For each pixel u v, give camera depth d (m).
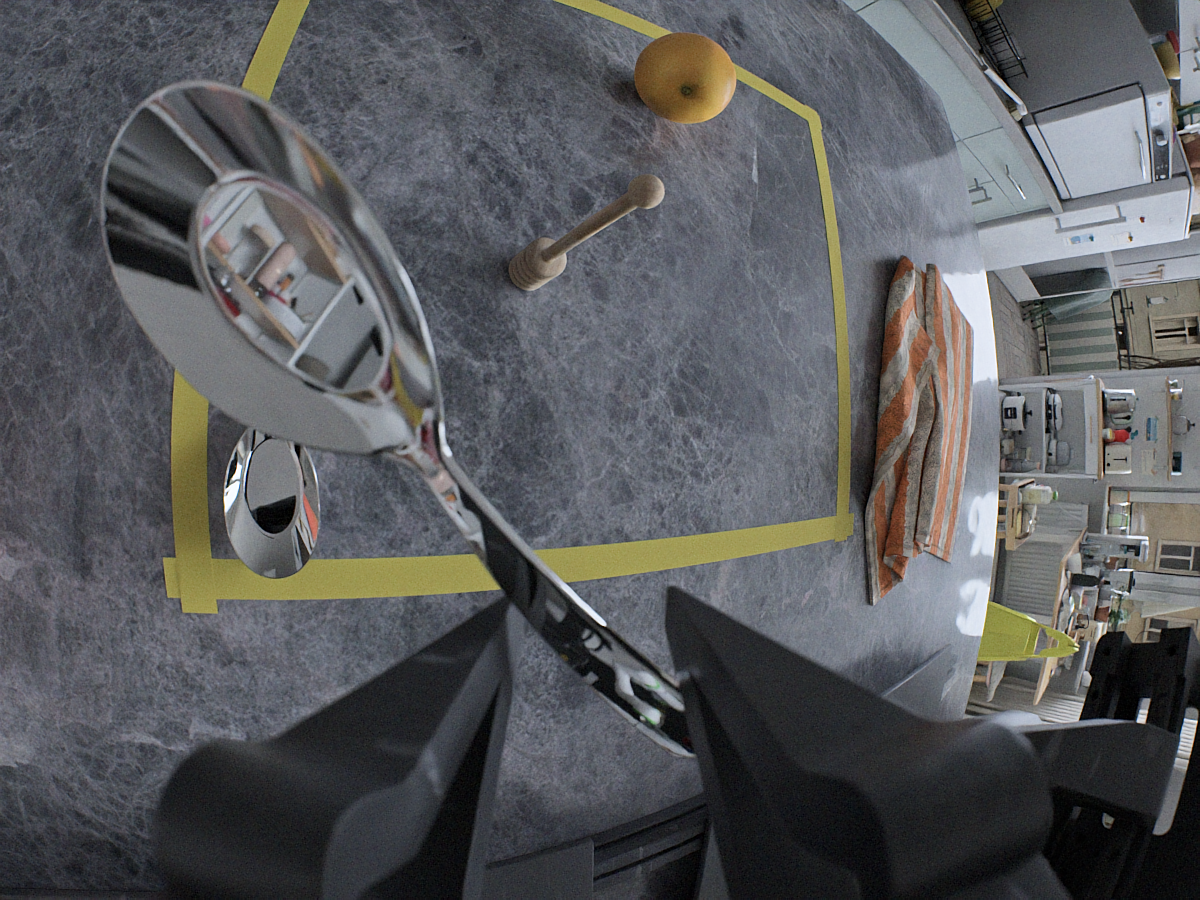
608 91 0.279
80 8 0.109
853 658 0.405
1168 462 1.625
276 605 0.192
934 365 0.433
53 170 0.122
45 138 0.116
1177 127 0.749
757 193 0.342
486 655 0.074
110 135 0.137
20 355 0.124
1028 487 1.755
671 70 0.241
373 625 0.215
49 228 0.126
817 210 0.380
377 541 0.217
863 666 0.416
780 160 0.359
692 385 0.306
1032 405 2.575
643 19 0.295
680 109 0.261
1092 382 1.909
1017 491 1.710
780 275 0.350
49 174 0.121
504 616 0.086
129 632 0.152
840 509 0.383
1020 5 0.701
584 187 0.270
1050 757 0.058
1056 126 0.762
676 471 0.299
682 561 0.302
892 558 0.414
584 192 0.270
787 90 0.375
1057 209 1.118
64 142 0.123
